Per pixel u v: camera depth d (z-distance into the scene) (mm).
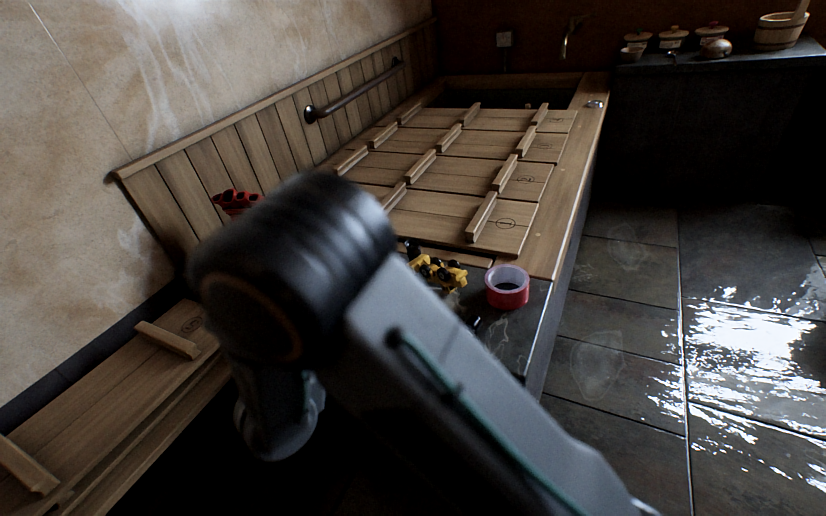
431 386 235
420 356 228
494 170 1318
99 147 930
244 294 202
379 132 1663
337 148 1693
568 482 279
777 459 1012
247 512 1082
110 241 980
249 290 201
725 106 1687
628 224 1841
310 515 1053
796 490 959
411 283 255
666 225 1796
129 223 1012
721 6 1756
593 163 1754
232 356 311
